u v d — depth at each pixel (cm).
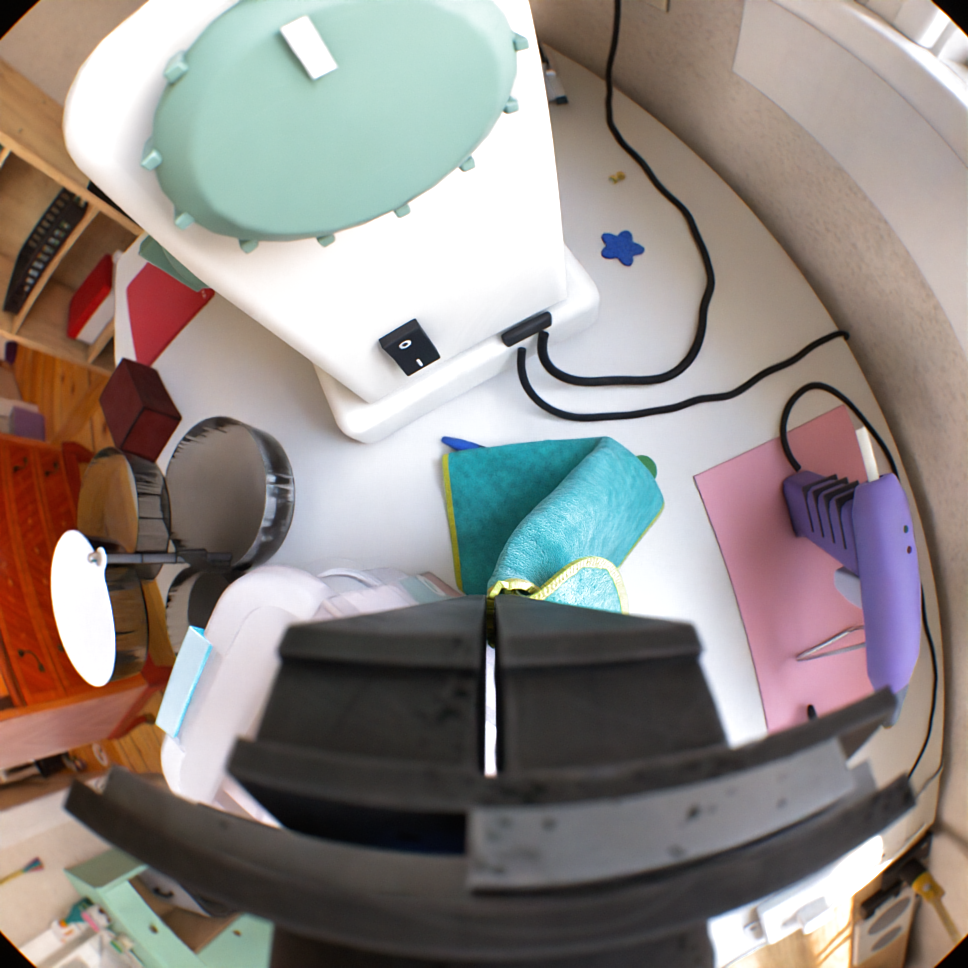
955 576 21.0
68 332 74.3
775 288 26.8
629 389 28.0
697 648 5.1
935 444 21.1
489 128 7.9
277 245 10.8
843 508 18.4
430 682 5.0
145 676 89.1
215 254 9.7
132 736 120.0
